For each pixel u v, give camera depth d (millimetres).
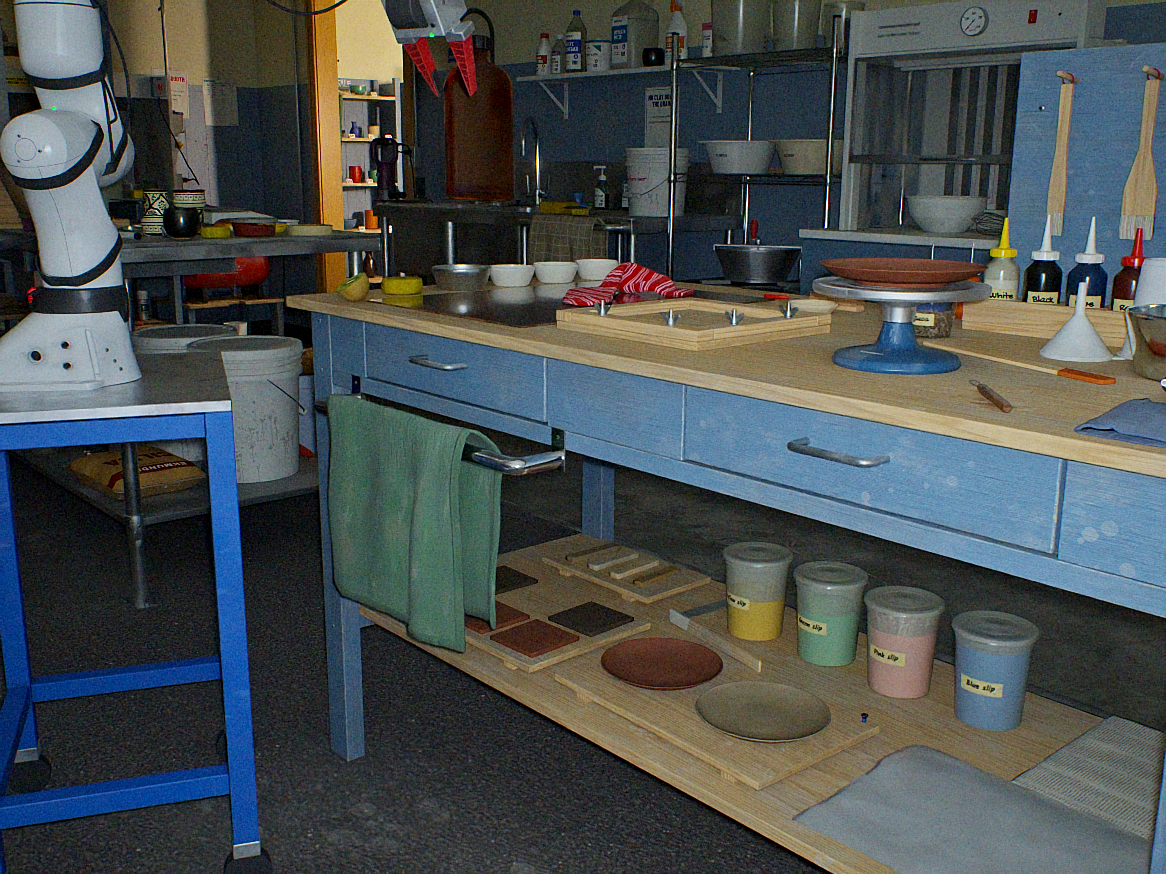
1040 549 1064
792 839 1403
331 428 1816
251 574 3158
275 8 6907
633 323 1526
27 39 1598
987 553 1107
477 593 1699
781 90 4238
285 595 3007
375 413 1730
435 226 5033
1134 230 1597
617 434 1476
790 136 4238
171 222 2825
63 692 2029
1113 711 2394
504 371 1634
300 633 2765
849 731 1616
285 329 7375
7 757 1766
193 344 3240
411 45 1516
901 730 1670
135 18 6664
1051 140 1696
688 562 3275
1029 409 1117
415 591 1661
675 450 1402
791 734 1582
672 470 1411
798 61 4057
